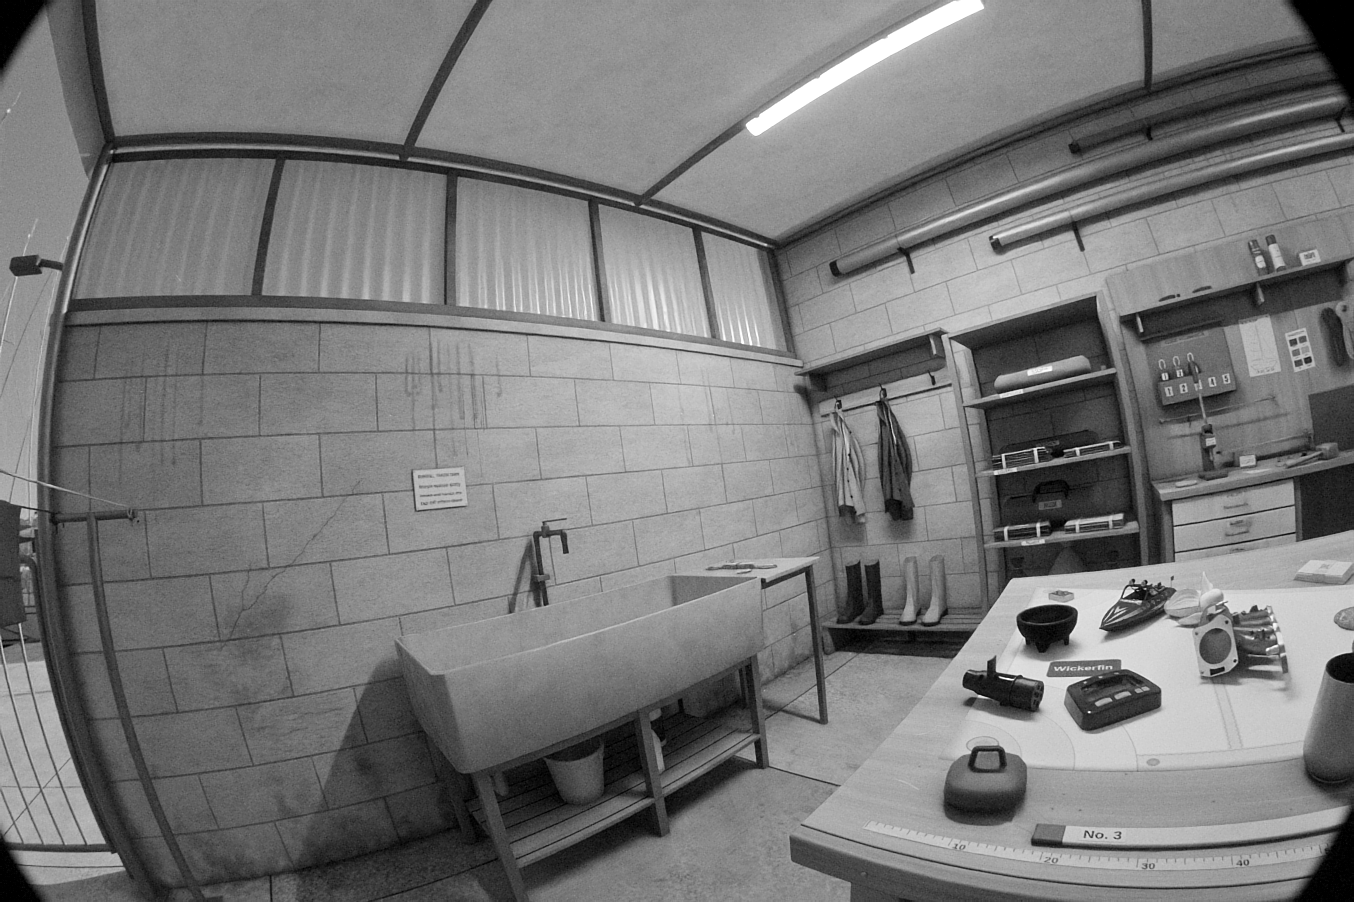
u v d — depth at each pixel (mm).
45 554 707
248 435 1330
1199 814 211
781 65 1719
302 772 1220
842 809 474
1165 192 1547
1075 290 2114
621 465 2375
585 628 2000
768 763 1852
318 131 1474
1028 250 2292
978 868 308
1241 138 1112
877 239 3037
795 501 3255
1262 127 943
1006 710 578
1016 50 1467
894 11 1373
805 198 2947
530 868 1290
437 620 1690
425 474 1752
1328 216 787
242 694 1157
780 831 1383
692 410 2749
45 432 748
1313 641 284
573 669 1340
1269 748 209
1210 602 510
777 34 1518
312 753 1265
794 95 1826
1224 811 191
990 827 357
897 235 2800
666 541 2480
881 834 408
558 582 2056
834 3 1343
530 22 1304
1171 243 1627
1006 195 2229
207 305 1266
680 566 2513
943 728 592
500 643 1750
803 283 3521
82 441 889
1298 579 441
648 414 2536
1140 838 232
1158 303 1638
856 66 1604
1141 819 257
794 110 1903
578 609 2000
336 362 1577
